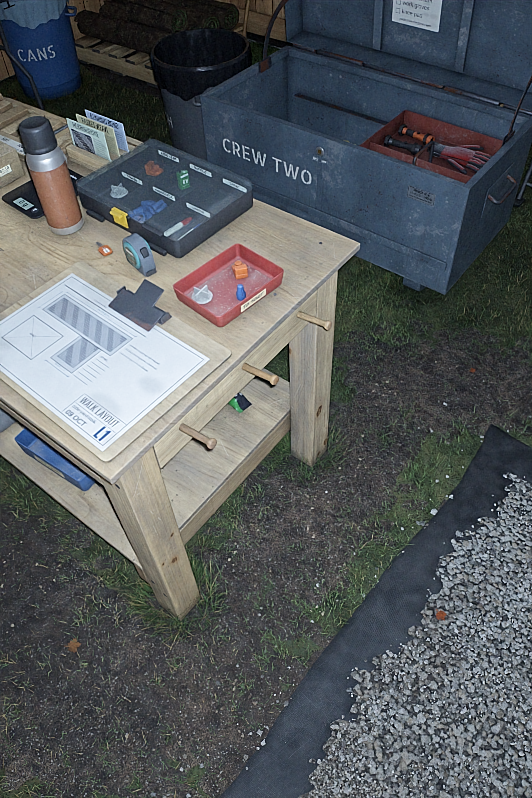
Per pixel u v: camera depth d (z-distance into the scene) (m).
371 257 2.582
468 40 2.479
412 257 2.446
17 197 1.608
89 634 1.754
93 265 1.449
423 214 2.282
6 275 1.437
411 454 2.092
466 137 2.618
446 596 1.797
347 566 1.859
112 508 1.728
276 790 1.496
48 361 1.251
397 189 2.282
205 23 3.962
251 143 2.586
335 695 1.629
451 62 2.597
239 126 2.566
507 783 1.486
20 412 1.184
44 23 3.487
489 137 2.555
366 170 2.313
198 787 1.507
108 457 1.102
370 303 2.563
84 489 1.749
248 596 1.806
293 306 1.341
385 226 2.430
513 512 1.960
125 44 3.953
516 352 2.375
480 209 2.317
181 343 1.270
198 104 2.804
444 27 2.511
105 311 1.337
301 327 1.505
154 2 3.781
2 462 2.130
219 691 1.649
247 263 1.426
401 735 1.571
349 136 2.999
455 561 1.864
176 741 1.574
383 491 2.015
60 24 3.562
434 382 2.295
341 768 1.527
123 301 1.341
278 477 2.061
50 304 1.358
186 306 1.350
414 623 1.747
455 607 1.775
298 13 2.850
